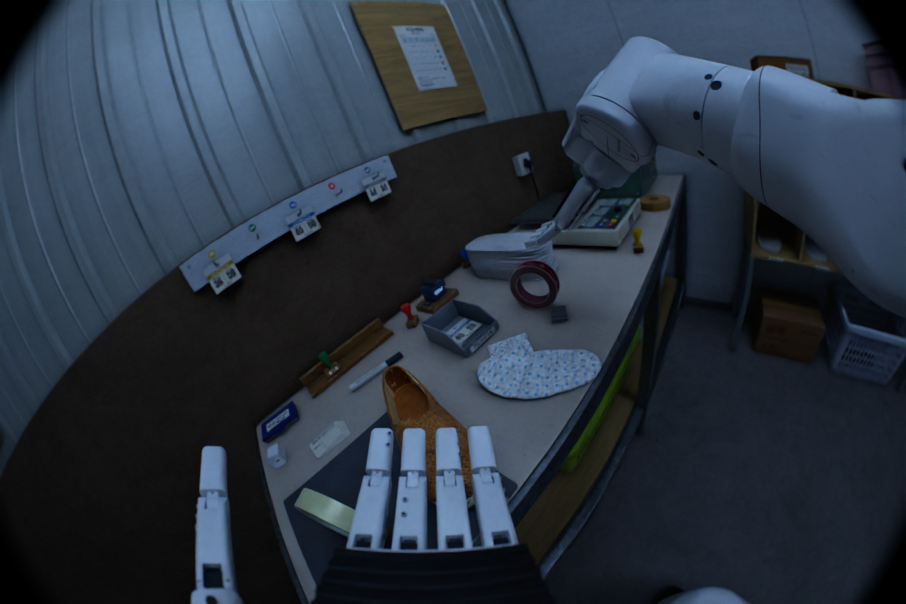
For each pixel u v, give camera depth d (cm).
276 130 61.6
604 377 39.0
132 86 29.2
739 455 64.9
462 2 88.6
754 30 35.6
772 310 80.9
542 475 30.8
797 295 76.4
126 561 27.3
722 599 21.1
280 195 67.8
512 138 104.5
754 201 64.3
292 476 42.0
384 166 71.3
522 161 105.4
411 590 6.3
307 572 26.0
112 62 20.7
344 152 77.0
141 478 37.7
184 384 47.4
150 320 40.8
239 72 49.4
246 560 57.0
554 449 32.6
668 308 117.8
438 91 90.8
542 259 65.7
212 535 6.7
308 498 24.3
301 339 66.5
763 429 65.0
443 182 86.8
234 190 58.9
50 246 23.1
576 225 74.3
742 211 89.4
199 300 48.5
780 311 77.7
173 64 34.7
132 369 38.1
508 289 70.8
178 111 41.9
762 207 79.1
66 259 28.0
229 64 46.5
